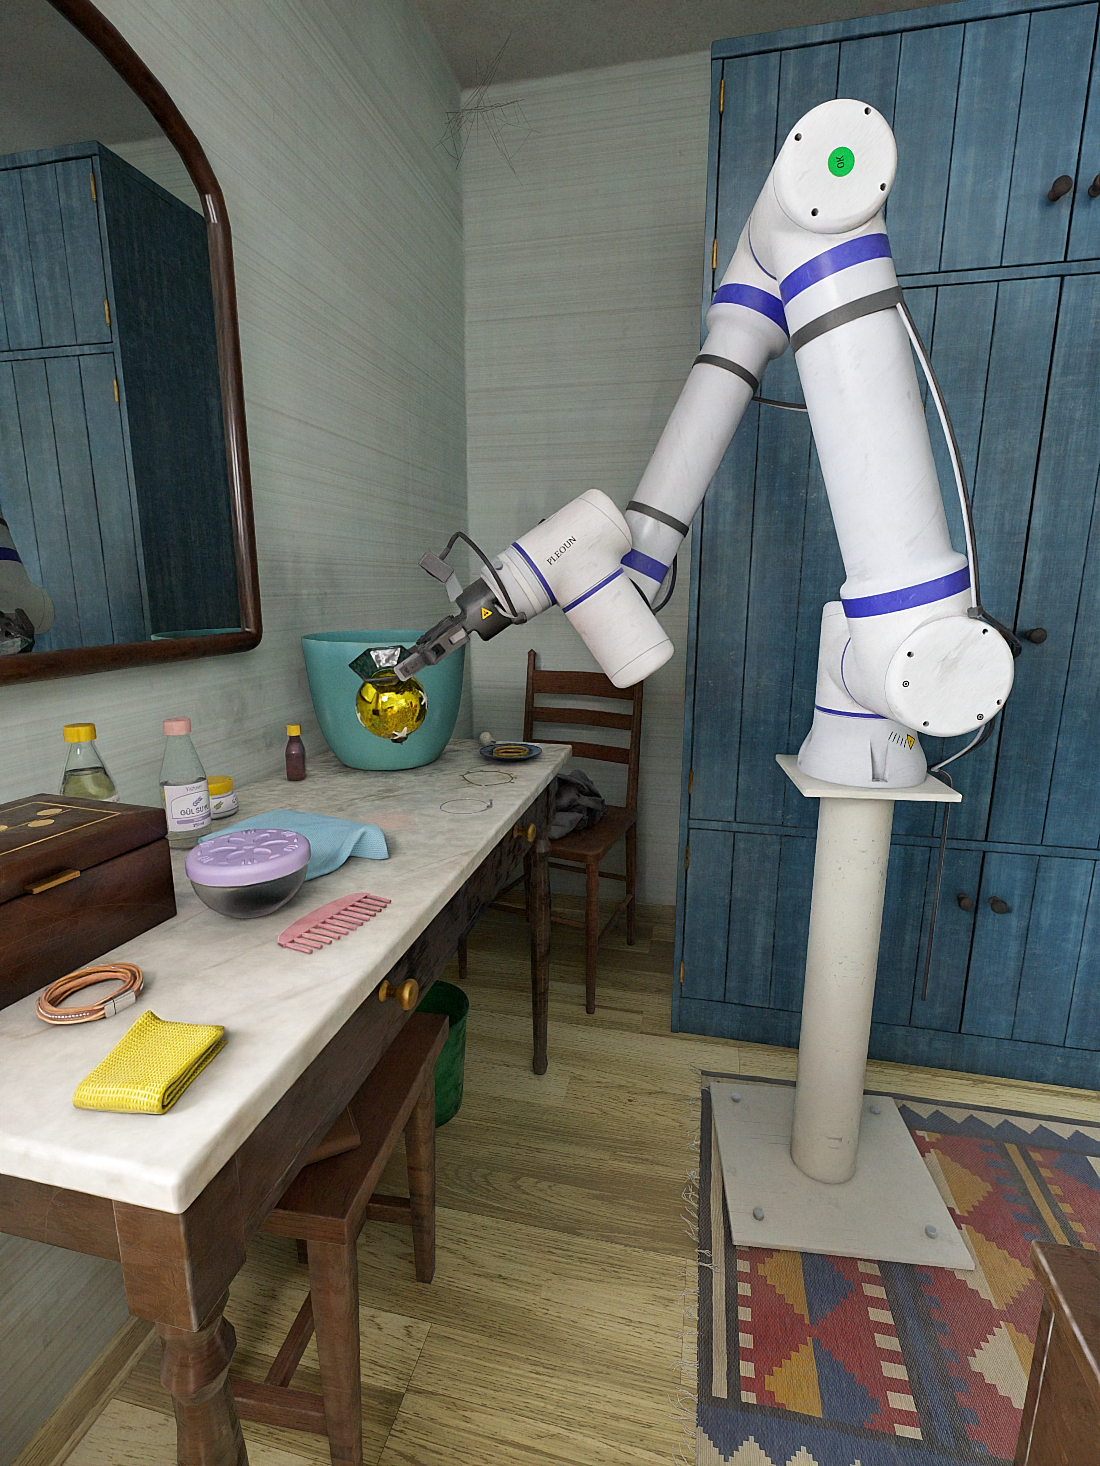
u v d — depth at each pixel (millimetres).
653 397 2024
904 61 1267
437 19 1725
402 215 1673
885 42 1268
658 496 1036
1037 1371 626
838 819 1168
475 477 2185
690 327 1967
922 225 1309
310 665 1233
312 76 1299
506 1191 1293
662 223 1931
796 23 1734
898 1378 985
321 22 1319
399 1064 962
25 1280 852
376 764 1261
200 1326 474
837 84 1297
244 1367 1001
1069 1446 570
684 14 1709
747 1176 1306
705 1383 979
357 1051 687
